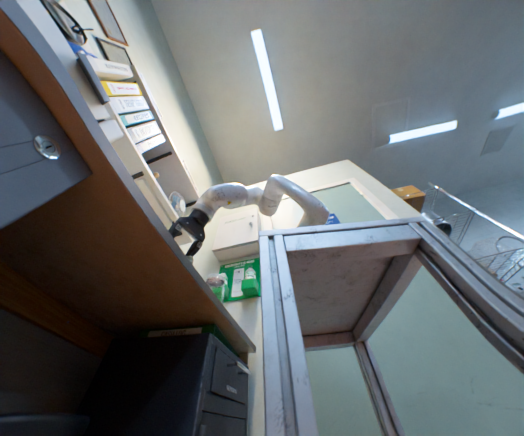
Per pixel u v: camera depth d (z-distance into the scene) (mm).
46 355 476
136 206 313
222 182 3013
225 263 1303
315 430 111
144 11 1527
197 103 2398
